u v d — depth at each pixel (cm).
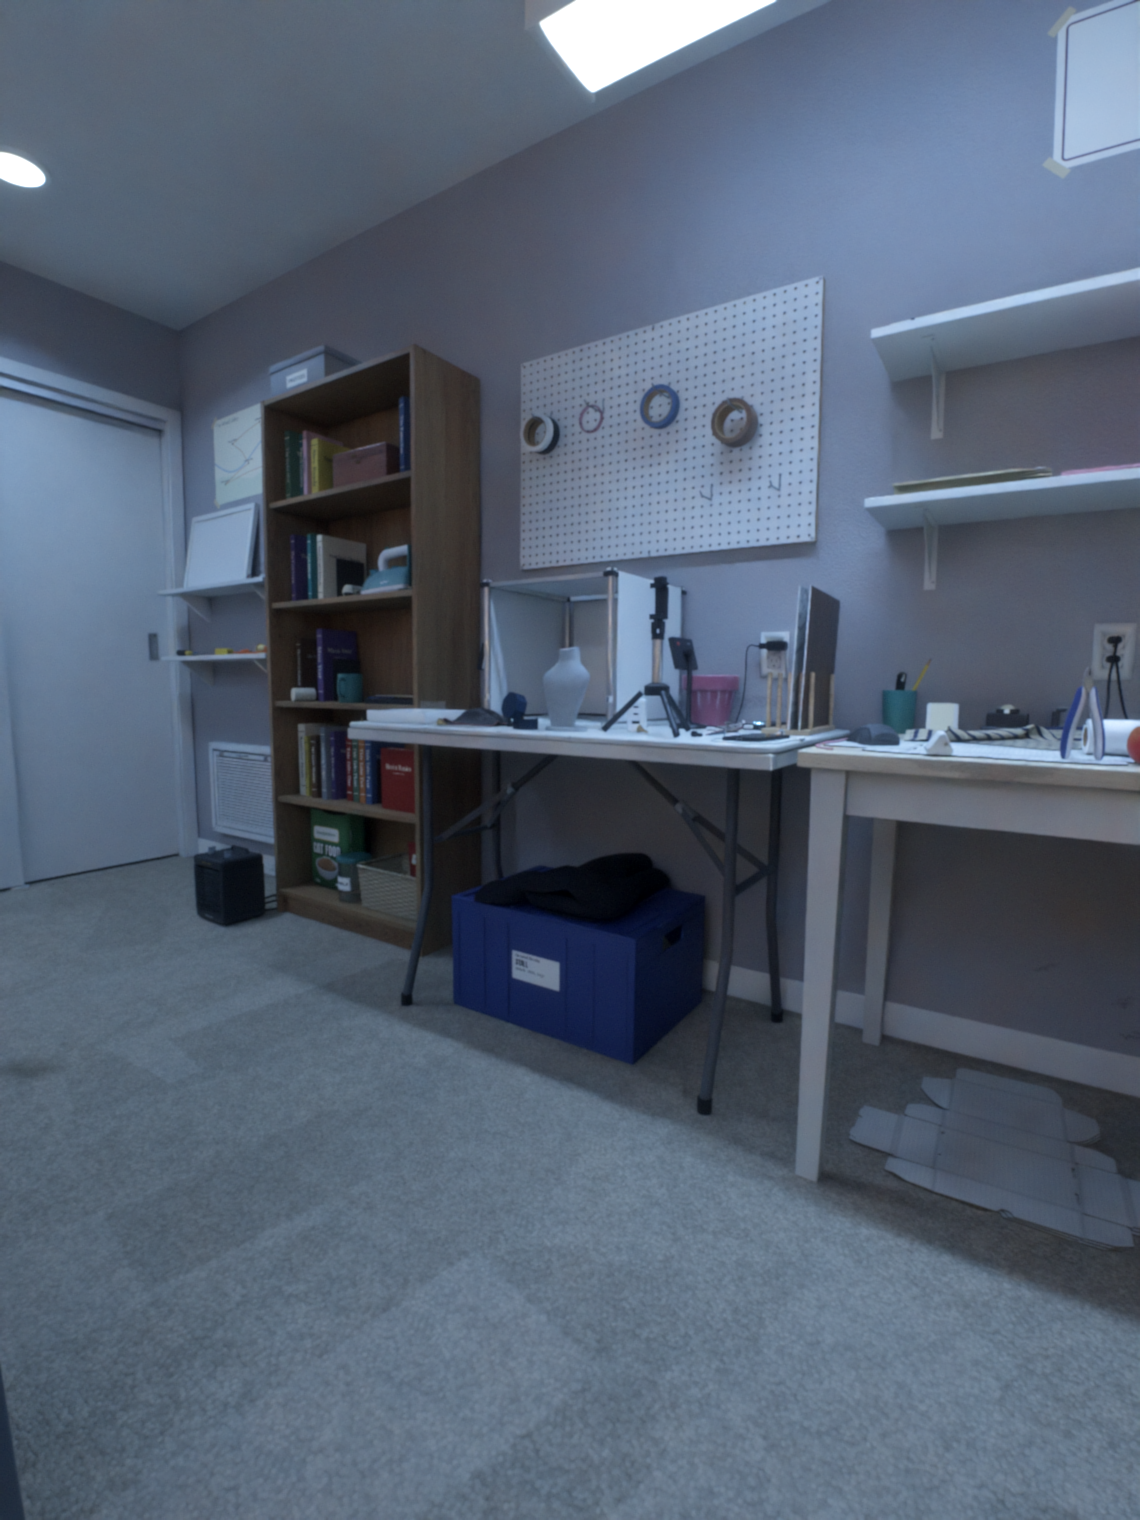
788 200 165.1
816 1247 103.8
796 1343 87.9
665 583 137.7
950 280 148.4
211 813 329.5
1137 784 87.6
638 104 183.6
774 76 164.0
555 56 125.9
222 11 158.7
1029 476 128.8
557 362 201.7
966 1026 158.9
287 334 270.6
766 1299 94.6
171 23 161.3
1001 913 153.9
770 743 122.4
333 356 224.2
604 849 210.0
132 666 312.7
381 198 226.1
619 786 205.3
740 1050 161.8
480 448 222.8
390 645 248.9
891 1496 70.0
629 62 127.5
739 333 172.2
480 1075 150.4
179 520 318.8
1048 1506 68.5
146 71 174.8
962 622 153.3
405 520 239.7
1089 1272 98.1
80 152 202.6
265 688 297.1
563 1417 78.5
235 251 254.1
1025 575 146.0
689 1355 86.3
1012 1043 153.9
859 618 165.1
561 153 197.6
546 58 172.9
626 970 153.5
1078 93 132.7
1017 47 137.4
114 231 240.7
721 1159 123.9
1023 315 126.1
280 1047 160.5
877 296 156.6
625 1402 80.3
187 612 325.2
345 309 251.6
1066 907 147.0
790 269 166.4
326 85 180.9
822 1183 117.6
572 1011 162.8
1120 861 141.1
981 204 143.9
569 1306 93.4
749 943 187.2
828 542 167.4
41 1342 85.5
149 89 180.6
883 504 138.3
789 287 164.7
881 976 162.0
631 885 170.4
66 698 291.5
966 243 146.1
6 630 272.0
